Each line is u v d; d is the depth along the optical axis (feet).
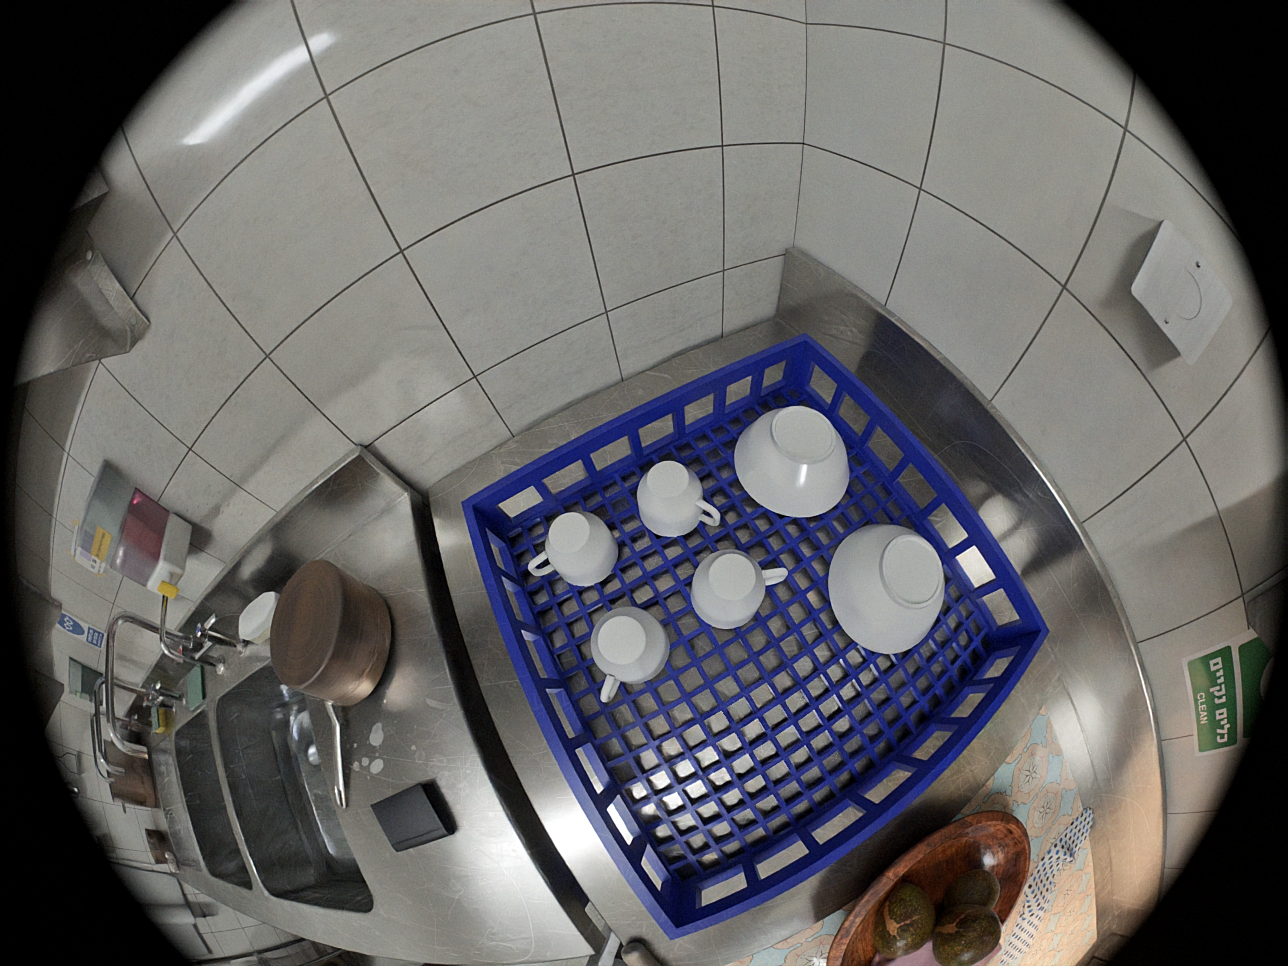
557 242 1.172
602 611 1.384
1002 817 0.584
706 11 0.492
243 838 0.664
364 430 1.324
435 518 1.670
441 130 0.627
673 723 1.128
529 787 1.089
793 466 1.321
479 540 1.211
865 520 1.366
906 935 0.414
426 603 1.366
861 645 1.151
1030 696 0.903
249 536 1.216
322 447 1.235
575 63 0.603
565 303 1.415
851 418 1.651
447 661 1.263
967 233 0.770
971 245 0.786
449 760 1.063
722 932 0.730
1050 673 0.911
